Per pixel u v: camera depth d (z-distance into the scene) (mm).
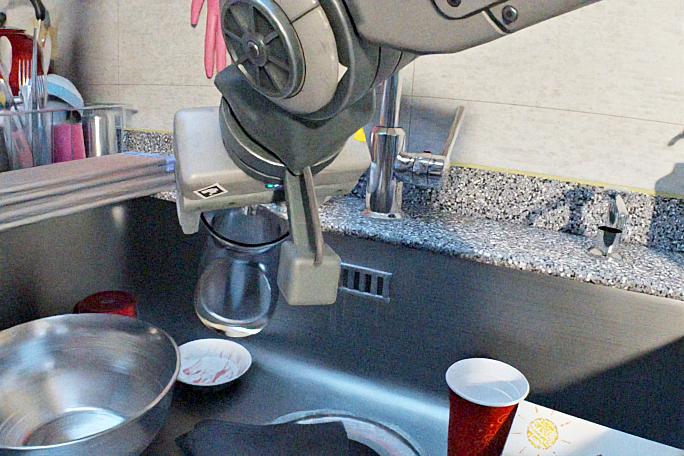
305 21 147
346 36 148
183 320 724
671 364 438
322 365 623
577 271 465
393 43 139
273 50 161
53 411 502
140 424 392
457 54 609
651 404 453
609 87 536
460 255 517
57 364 527
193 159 253
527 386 436
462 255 516
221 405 559
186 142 255
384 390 587
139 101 880
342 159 283
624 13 509
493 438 430
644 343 448
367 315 585
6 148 631
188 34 794
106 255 734
